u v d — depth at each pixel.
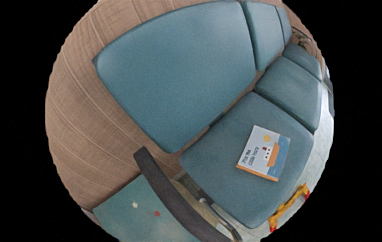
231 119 0.489
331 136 0.460
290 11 0.567
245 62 0.380
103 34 0.188
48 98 0.122
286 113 0.434
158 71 0.238
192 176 0.407
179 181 0.812
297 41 0.959
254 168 0.341
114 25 0.192
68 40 0.109
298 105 0.422
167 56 0.234
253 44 0.406
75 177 0.276
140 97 0.240
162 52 0.224
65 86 0.174
